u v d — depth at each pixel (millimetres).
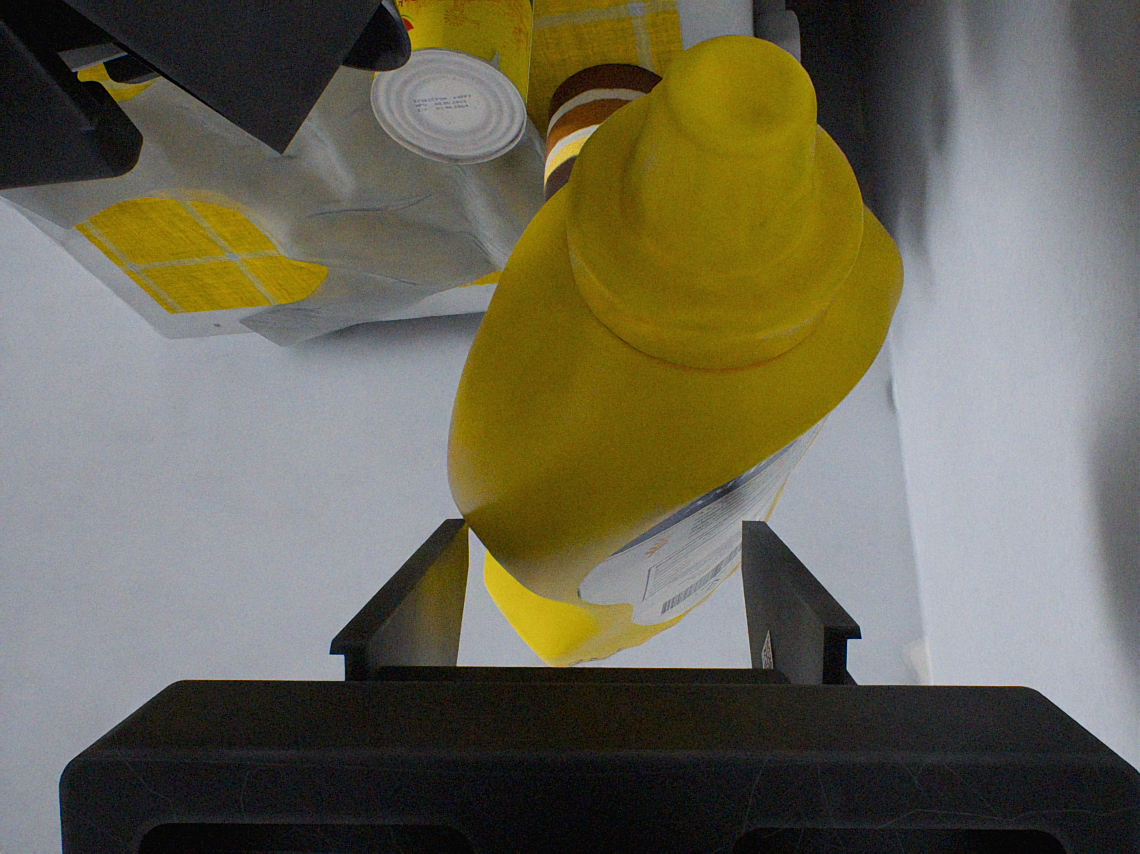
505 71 439
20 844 747
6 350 974
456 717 93
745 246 116
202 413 892
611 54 552
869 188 855
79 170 130
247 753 85
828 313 135
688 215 113
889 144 733
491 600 758
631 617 226
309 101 124
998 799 86
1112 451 291
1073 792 86
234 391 896
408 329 888
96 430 908
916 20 583
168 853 92
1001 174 403
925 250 601
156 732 89
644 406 134
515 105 456
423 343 877
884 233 160
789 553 160
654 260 121
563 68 563
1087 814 86
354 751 85
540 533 150
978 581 501
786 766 85
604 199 125
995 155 411
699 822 86
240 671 774
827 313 135
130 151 131
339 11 121
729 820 86
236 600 802
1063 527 346
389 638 122
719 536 203
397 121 468
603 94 547
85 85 127
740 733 90
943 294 550
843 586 709
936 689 102
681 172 109
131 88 584
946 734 90
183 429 888
